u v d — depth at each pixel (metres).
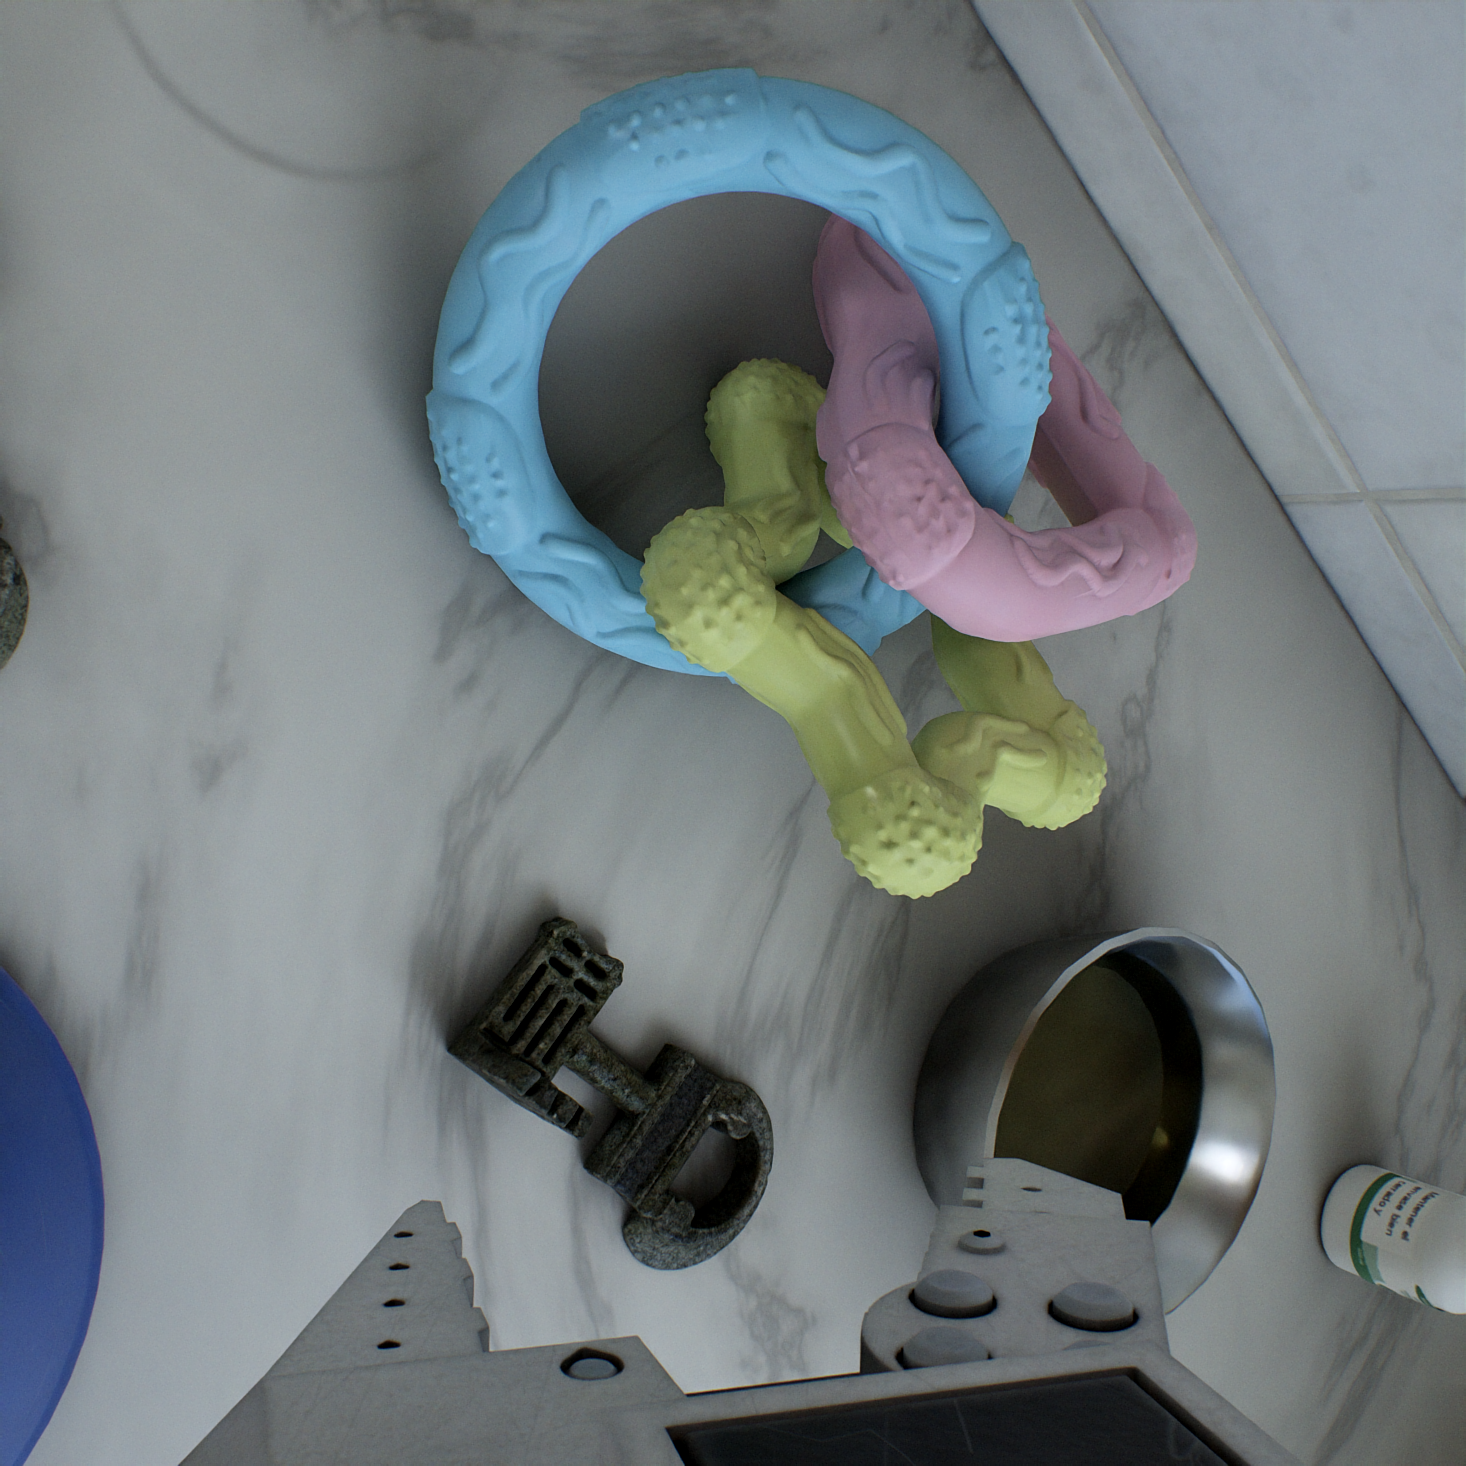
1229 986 0.344
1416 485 0.355
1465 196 0.292
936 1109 0.327
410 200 0.265
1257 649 0.383
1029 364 0.257
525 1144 0.290
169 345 0.247
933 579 0.252
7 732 0.239
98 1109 0.250
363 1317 0.146
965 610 0.255
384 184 0.263
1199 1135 0.359
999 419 0.260
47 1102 0.233
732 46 0.295
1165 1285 0.342
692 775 0.302
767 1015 0.316
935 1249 0.134
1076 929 0.358
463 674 0.276
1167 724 0.369
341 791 0.267
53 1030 0.245
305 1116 0.268
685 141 0.238
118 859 0.249
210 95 0.247
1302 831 0.397
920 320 0.272
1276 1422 0.409
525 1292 0.292
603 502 0.288
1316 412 0.358
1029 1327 0.120
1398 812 0.416
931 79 0.319
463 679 0.277
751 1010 0.313
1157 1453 0.080
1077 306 0.344
